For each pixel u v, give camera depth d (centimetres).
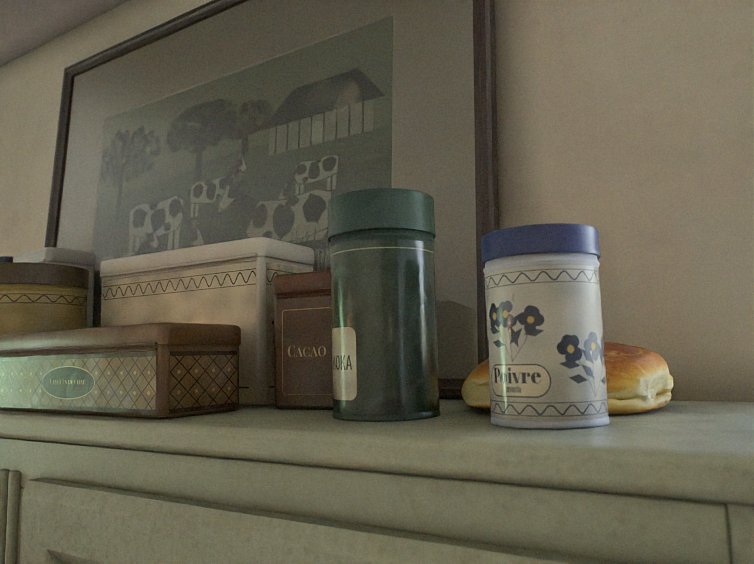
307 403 54.2
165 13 100.3
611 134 61.1
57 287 70.9
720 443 29.5
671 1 59.1
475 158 64.7
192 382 51.2
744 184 54.6
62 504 49.1
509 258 38.6
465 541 32.8
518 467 31.3
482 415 45.6
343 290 45.3
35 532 50.7
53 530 49.4
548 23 65.5
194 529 41.1
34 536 50.8
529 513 31.5
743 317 53.8
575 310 37.3
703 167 56.4
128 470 48.5
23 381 60.7
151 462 47.1
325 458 37.7
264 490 40.9
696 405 49.3
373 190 44.8
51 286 70.4
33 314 69.0
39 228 115.0
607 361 43.9
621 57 61.2
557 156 63.8
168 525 42.4
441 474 33.7
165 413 49.0
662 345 57.0
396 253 44.5
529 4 66.8
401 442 35.2
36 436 54.5
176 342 50.1
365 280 44.3
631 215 59.4
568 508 30.5
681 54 58.3
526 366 37.3
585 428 36.5
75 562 48.3
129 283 71.1
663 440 30.9
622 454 28.9
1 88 127.1
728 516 27.0
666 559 28.0
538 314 37.3
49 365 58.3
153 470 46.9
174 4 99.3
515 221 65.6
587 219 61.6
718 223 55.4
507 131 66.9
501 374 38.6
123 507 45.6
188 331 51.2
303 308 55.3
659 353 57.1
